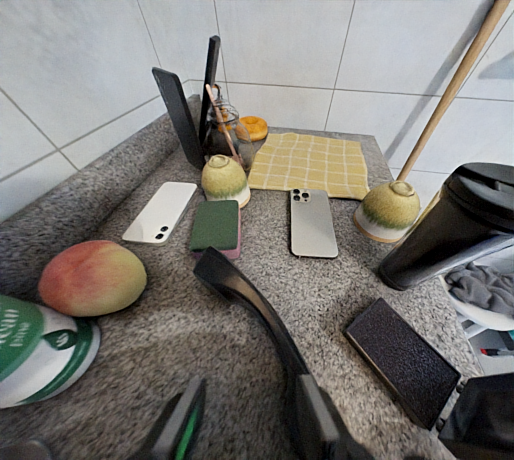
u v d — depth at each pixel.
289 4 0.368
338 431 0.066
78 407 0.159
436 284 0.237
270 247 0.270
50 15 0.221
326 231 0.279
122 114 0.326
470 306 0.659
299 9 0.371
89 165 0.276
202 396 0.085
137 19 0.330
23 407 0.158
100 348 0.187
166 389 0.168
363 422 0.156
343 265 0.253
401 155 0.561
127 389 0.167
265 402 0.163
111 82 0.301
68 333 0.157
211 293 0.225
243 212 0.315
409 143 0.531
